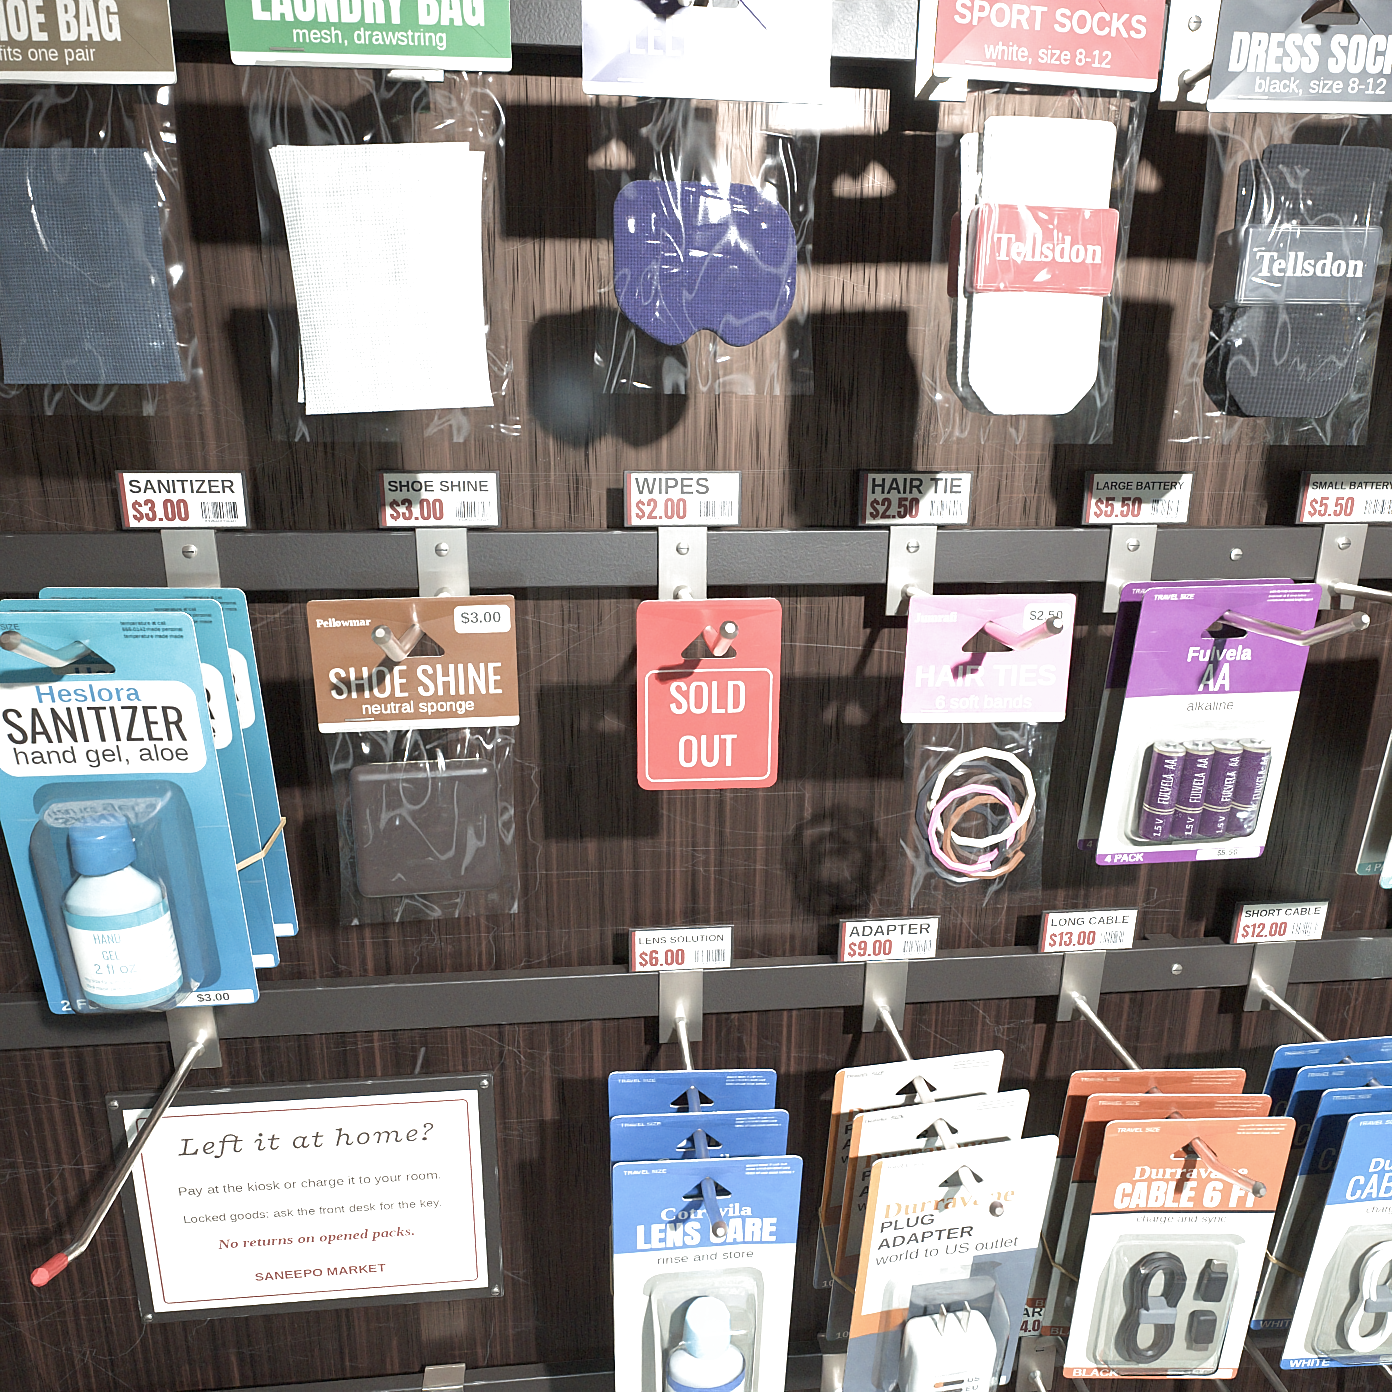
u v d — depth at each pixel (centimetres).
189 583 54.6
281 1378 71.9
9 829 44.7
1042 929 65.3
